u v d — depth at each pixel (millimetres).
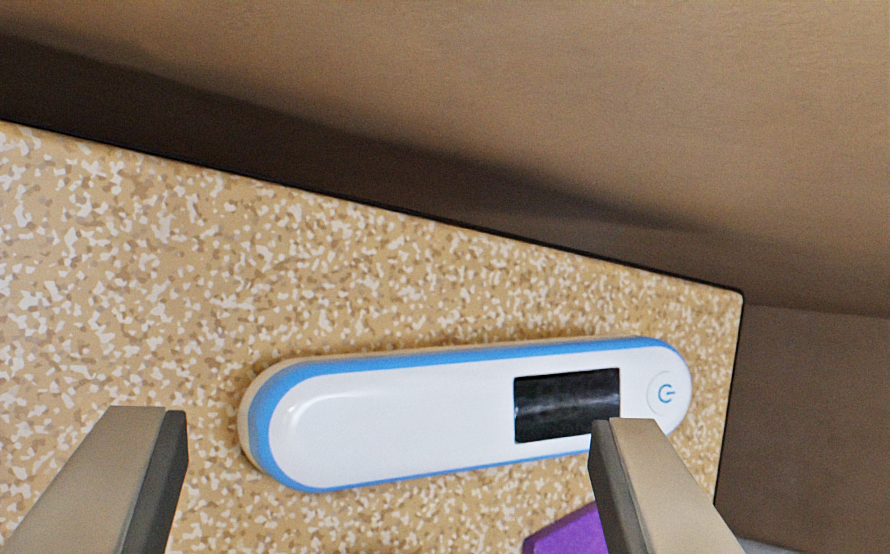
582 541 430
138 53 289
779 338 984
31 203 274
